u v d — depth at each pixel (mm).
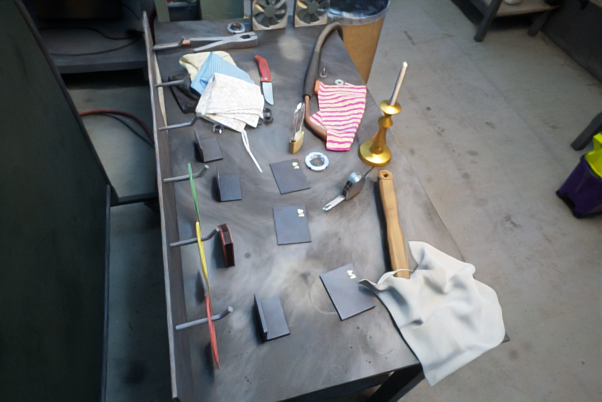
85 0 2364
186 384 610
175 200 921
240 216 909
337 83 1225
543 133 2489
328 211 937
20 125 962
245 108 1078
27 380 822
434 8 3315
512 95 2695
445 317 785
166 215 690
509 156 2346
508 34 3153
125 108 2329
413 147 2330
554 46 3087
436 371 764
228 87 1078
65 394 978
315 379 716
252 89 1116
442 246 905
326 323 777
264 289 808
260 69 1217
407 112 2513
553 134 2490
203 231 878
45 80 1177
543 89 2759
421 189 1001
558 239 2018
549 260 1940
